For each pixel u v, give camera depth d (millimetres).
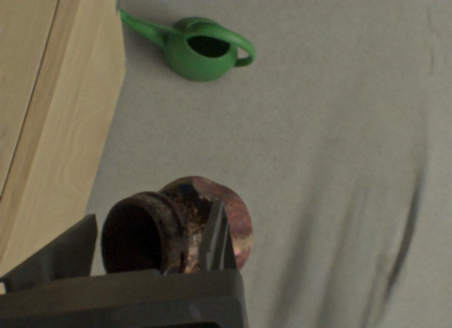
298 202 1407
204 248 151
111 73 813
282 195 1393
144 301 120
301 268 1422
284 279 1410
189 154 1315
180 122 1304
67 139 522
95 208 1259
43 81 380
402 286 1512
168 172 1303
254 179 1368
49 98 382
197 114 1315
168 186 246
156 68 1279
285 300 1414
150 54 1273
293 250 1412
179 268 207
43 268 170
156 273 151
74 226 206
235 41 1032
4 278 149
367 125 1450
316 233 1428
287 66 1374
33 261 164
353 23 1419
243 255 241
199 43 1301
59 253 184
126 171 1274
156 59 1278
